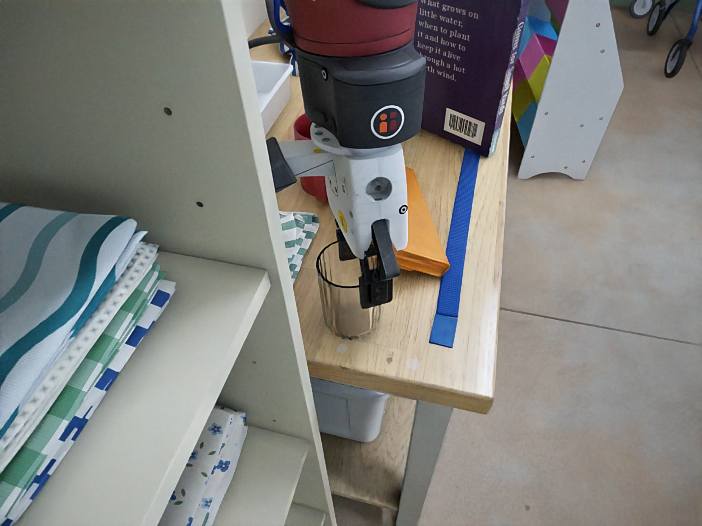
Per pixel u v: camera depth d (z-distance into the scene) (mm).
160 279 296
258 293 316
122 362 268
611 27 1512
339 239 484
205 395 264
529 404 1303
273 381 456
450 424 1271
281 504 501
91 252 251
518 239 1733
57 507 227
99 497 229
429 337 519
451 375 488
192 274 324
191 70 225
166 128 255
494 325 528
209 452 470
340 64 292
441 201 673
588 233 1744
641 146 2103
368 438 994
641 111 2297
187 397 263
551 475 1176
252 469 527
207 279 321
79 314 230
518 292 1567
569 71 1625
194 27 208
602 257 1662
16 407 201
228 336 290
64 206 333
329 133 363
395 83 284
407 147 765
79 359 241
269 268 324
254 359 432
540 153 1874
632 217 1795
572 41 1551
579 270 1624
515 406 1300
